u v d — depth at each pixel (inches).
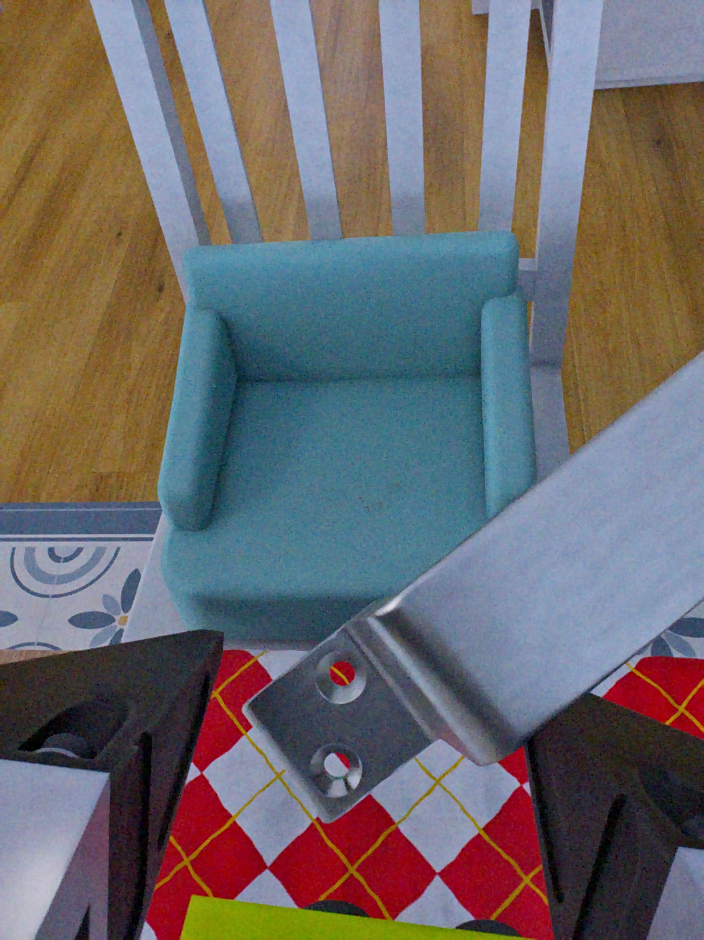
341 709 5.54
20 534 54.68
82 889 2.65
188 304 29.43
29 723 3.32
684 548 4.18
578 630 4.16
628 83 77.70
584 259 64.34
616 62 75.37
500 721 4.13
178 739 4.13
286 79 27.66
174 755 4.07
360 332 29.17
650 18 72.02
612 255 64.23
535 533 4.23
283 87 85.57
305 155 29.61
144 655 4.57
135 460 57.44
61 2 104.70
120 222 74.65
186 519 26.84
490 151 28.70
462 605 4.21
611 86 78.04
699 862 2.76
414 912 12.72
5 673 3.93
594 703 4.80
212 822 13.86
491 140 28.40
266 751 14.48
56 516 55.23
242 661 15.54
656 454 4.25
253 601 25.74
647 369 56.87
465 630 4.19
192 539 27.04
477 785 13.73
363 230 69.79
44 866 2.43
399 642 4.28
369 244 27.26
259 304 28.77
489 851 13.11
